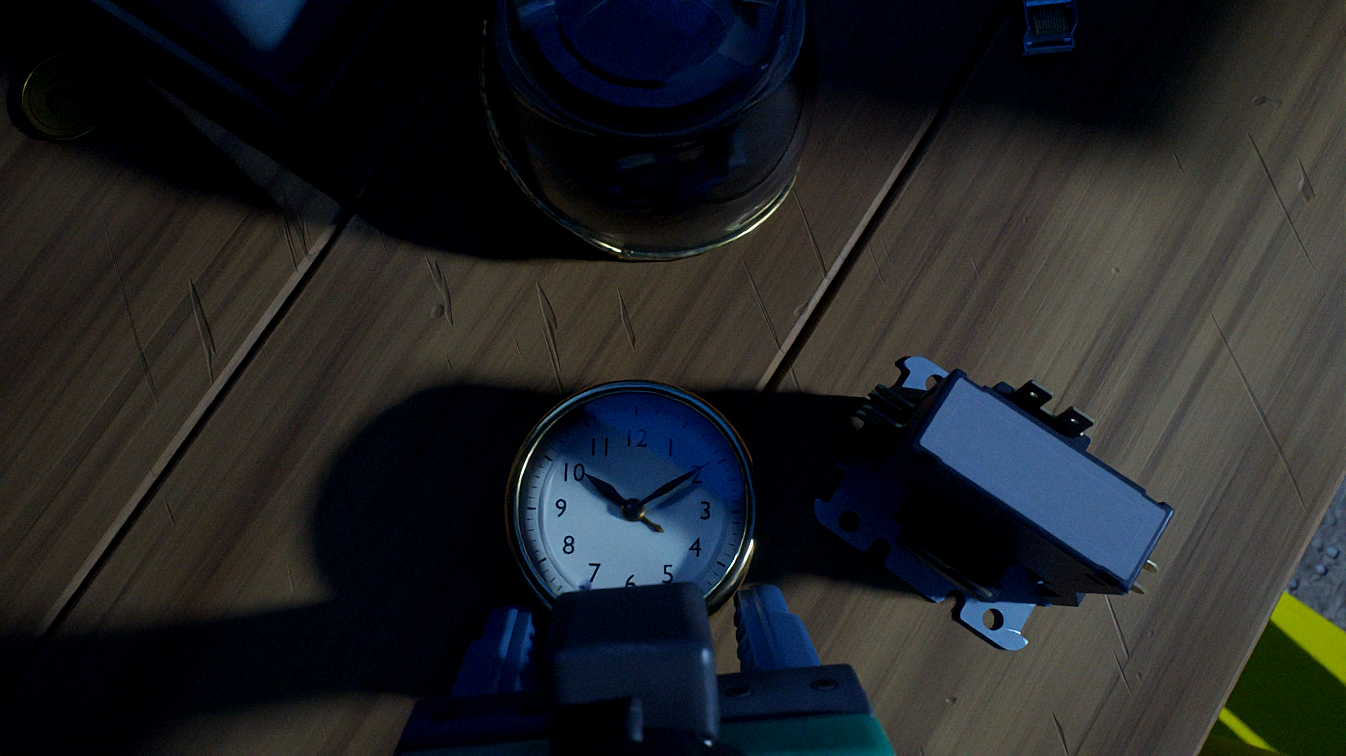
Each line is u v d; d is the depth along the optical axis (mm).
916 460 237
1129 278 302
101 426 297
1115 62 314
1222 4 317
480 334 301
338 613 287
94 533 291
